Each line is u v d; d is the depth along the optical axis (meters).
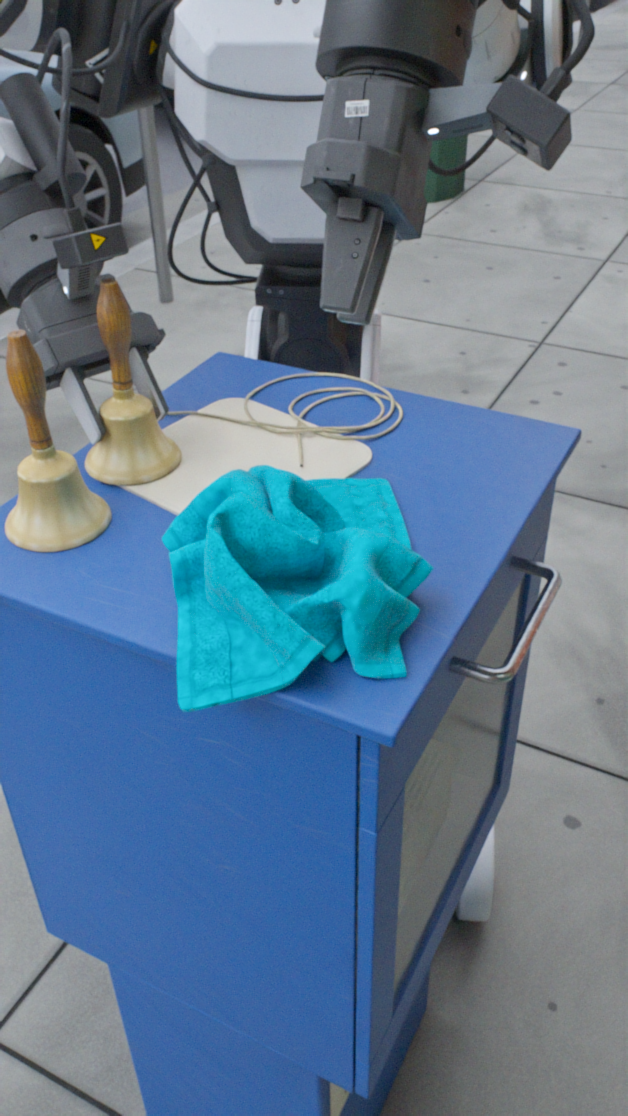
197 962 0.889
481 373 3.205
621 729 1.910
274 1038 0.899
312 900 0.736
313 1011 0.833
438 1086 1.366
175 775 0.732
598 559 2.363
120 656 0.681
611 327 3.491
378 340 1.254
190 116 1.036
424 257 4.116
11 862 1.681
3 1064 1.401
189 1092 1.163
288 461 0.827
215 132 1.027
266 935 0.800
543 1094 1.355
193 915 0.842
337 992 0.795
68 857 0.898
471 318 3.578
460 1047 1.410
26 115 0.781
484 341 3.411
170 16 1.031
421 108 0.549
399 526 0.743
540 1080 1.370
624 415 2.954
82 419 0.798
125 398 0.789
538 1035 1.422
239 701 0.644
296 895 0.743
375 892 0.692
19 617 0.716
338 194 0.550
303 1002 0.833
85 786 0.808
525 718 1.938
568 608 2.214
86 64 1.055
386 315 3.618
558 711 1.952
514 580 0.846
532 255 4.114
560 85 0.536
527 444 0.851
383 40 0.526
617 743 1.880
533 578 0.928
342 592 0.607
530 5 0.753
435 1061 1.394
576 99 6.598
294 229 1.100
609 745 1.876
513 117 0.530
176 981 0.934
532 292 3.775
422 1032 1.428
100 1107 1.356
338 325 1.236
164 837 0.792
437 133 0.563
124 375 0.779
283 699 0.604
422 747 0.703
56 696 0.752
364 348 1.240
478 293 3.776
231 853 0.755
